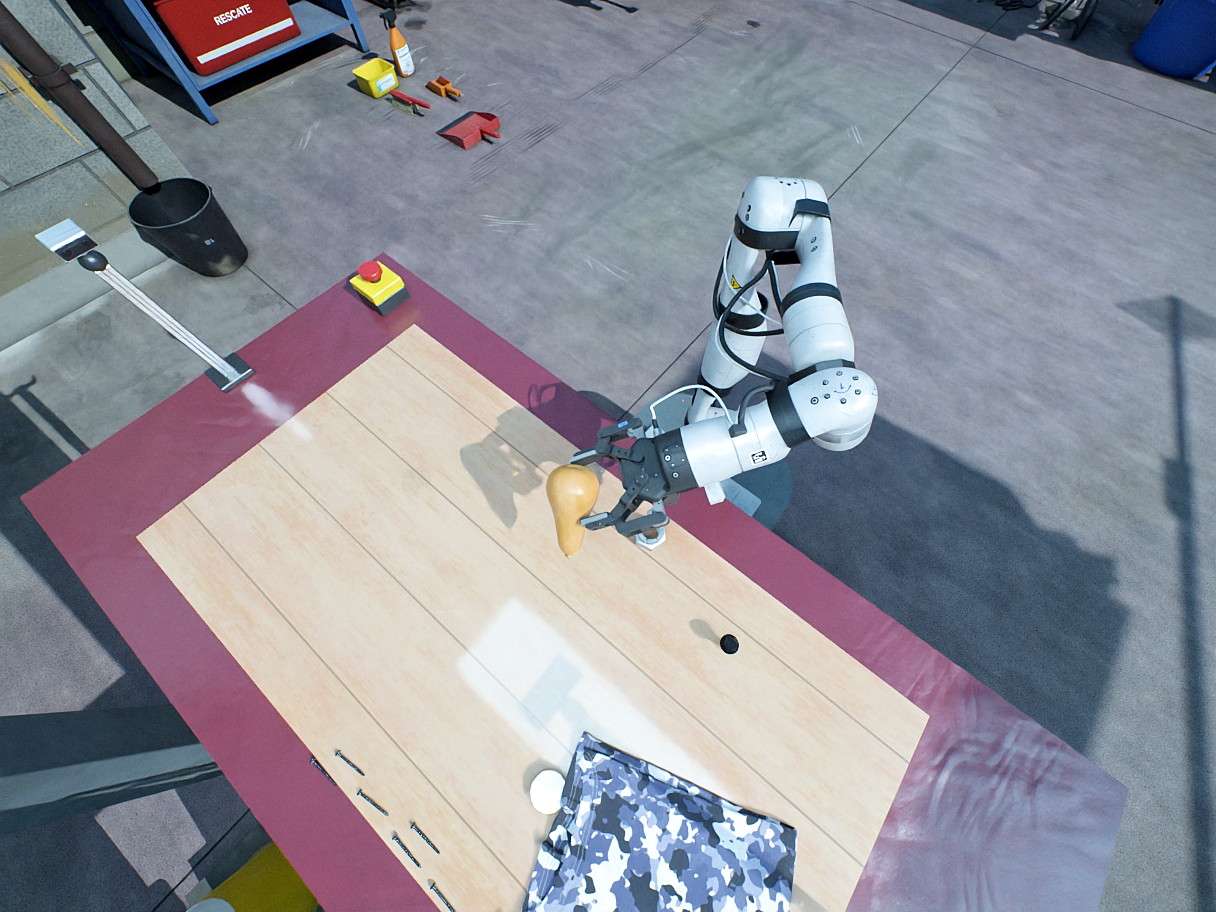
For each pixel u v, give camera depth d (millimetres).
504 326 1813
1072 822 589
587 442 809
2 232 1543
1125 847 1147
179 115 2356
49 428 1576
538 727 618
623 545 728
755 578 713
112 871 1083
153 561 703
